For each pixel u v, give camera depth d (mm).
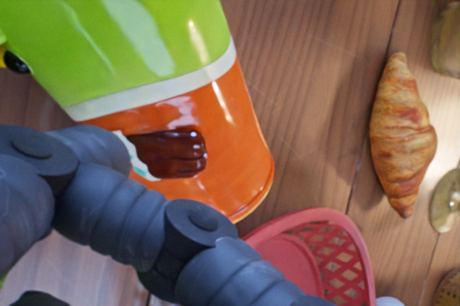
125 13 160
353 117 383
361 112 388
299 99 339
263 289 95
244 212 244
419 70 428
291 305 94
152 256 97
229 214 241
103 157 105
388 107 381
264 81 314
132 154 202
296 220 300
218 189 228
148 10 164
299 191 363
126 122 189
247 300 93
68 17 155
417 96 390
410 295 523
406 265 500
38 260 245
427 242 519
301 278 384
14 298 242
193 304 96
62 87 178
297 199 363
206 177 220
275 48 313
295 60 327
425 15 413
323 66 347
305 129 350
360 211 422
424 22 415
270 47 310
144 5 163
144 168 209
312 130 356
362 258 363
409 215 437
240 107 219
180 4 172
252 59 303
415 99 387
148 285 101
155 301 300
